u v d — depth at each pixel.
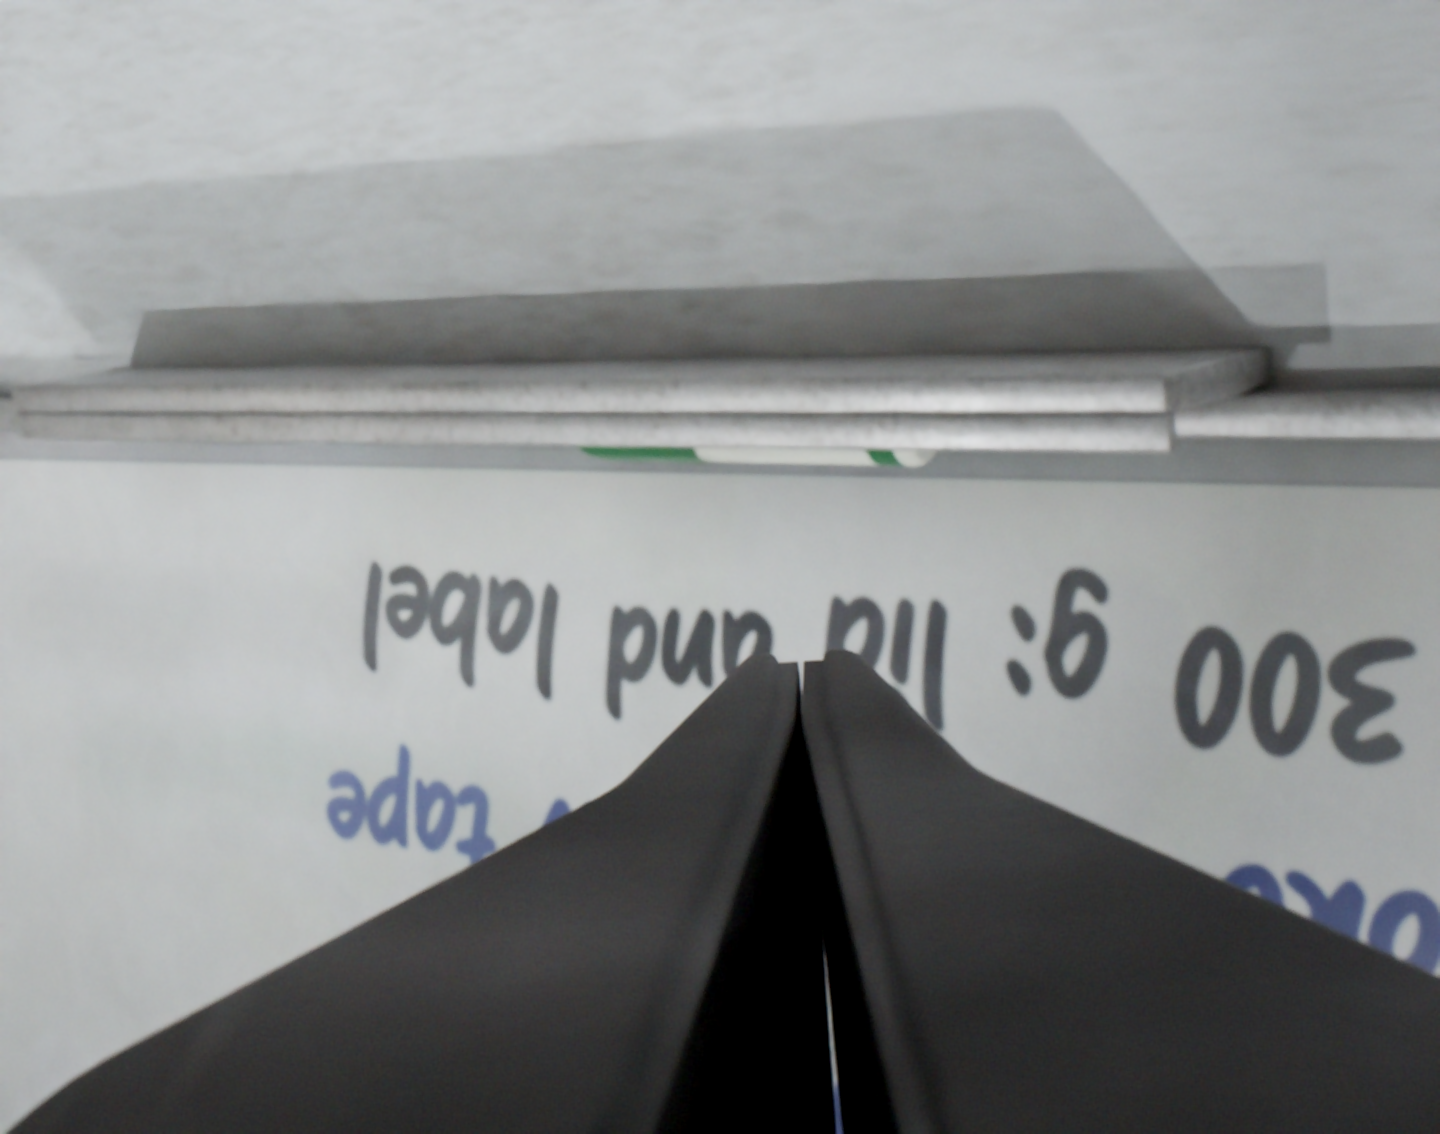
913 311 0.898
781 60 0.926
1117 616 0.848
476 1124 0.082
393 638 1.070
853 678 0.138
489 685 1.037
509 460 1.020
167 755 1.171
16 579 1.235
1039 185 0.861
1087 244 0.851
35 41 1.204
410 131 1.050
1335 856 0.805
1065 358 0.830
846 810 0.115
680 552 0.967
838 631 0.922
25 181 1.216
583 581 1.000
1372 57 0.783
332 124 1.079
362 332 1.077
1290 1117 0.076
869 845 0.108
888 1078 0.084
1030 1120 0.078
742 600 0.949
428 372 0.999
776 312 0.936
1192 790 0.835
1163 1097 0.079
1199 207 0.824
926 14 0.885
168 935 1.181
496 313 1.026
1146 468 0.837
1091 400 0.785
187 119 1.138
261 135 1.108
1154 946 0.092
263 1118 0.084
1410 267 0.780
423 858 1.068
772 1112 0.110
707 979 0.096
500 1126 0.082
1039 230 0.863
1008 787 0.114
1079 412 0.789
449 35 1.032
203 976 1.166
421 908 0.105
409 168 1.052
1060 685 0.864
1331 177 0.794
